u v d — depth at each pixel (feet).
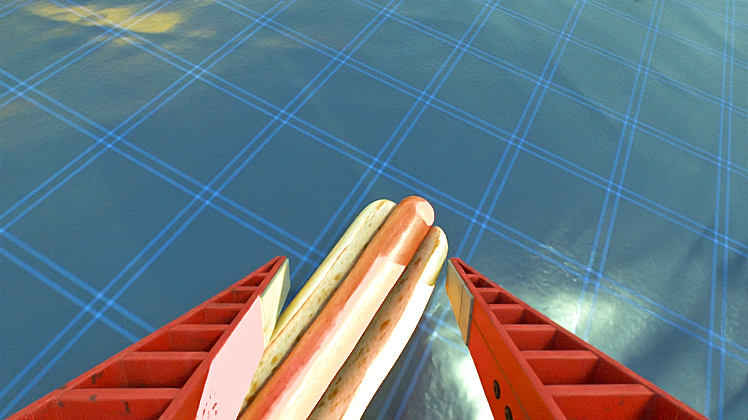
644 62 0.951
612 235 0.674
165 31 0.792
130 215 0.581
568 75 0.886
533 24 0.973
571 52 0.933
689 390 0.554
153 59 0.748
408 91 0.793
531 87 0.848
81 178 0.602
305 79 0.773
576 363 0.282
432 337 0.546
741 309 0.632
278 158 0.668
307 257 0.583
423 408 0.498
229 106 0.713
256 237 0.589
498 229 0.651
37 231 0.551
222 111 0.705
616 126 0.819
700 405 0.545
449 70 0.843
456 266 0.469
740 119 0.884
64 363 0.473
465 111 0.784
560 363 0.281
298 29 0.848
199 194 0.613
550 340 0.323
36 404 0.216
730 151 0.824
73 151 0.624
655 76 0.927
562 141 0.776
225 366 0.286
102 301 0.515
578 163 0.751
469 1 0.990
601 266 0.640
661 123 0.842
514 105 0.812
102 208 0.581
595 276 0.629
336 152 0.690
